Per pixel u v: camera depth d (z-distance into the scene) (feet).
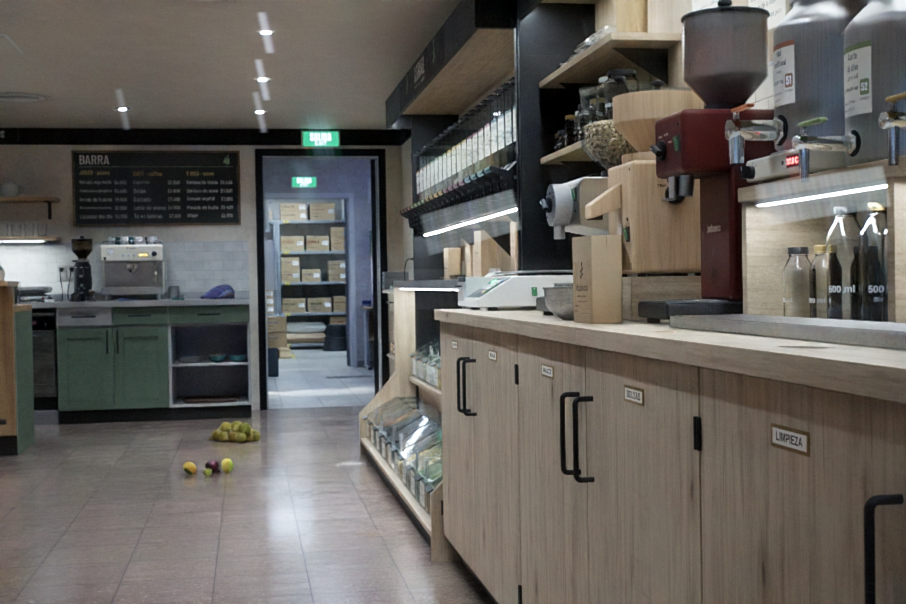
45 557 14.895
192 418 30.139
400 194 32.762
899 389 4.066
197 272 31.883
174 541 15.707
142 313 29.717
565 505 8.666
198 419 30.137
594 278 8.625
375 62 22.767
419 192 23.170
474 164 17.683
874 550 4.159
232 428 25.702
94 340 29.565
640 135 9.447
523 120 14.213
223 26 19.396
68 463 22.900
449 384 13.584
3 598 12.946
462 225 20.261
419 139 23.471
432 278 23.548
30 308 25.931
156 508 18.077
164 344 29.812
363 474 20.982
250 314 32.151
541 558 9.417
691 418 6.161
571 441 8.471
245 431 25.583
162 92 25.851
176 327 31.753
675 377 6.380
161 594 13.004
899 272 6.064
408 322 23.489
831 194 6.799
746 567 5.510
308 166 47.826
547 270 12.972
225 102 27.402
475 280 13.627
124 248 30.120
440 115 23.532
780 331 6.128
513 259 16.960
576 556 8.398
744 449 5.507
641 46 11.790
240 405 30.327
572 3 14.291
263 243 32.144
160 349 29.798
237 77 24.151
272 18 18.875
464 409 11.963
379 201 32.633
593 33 14.337
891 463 4.246
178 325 29.926
